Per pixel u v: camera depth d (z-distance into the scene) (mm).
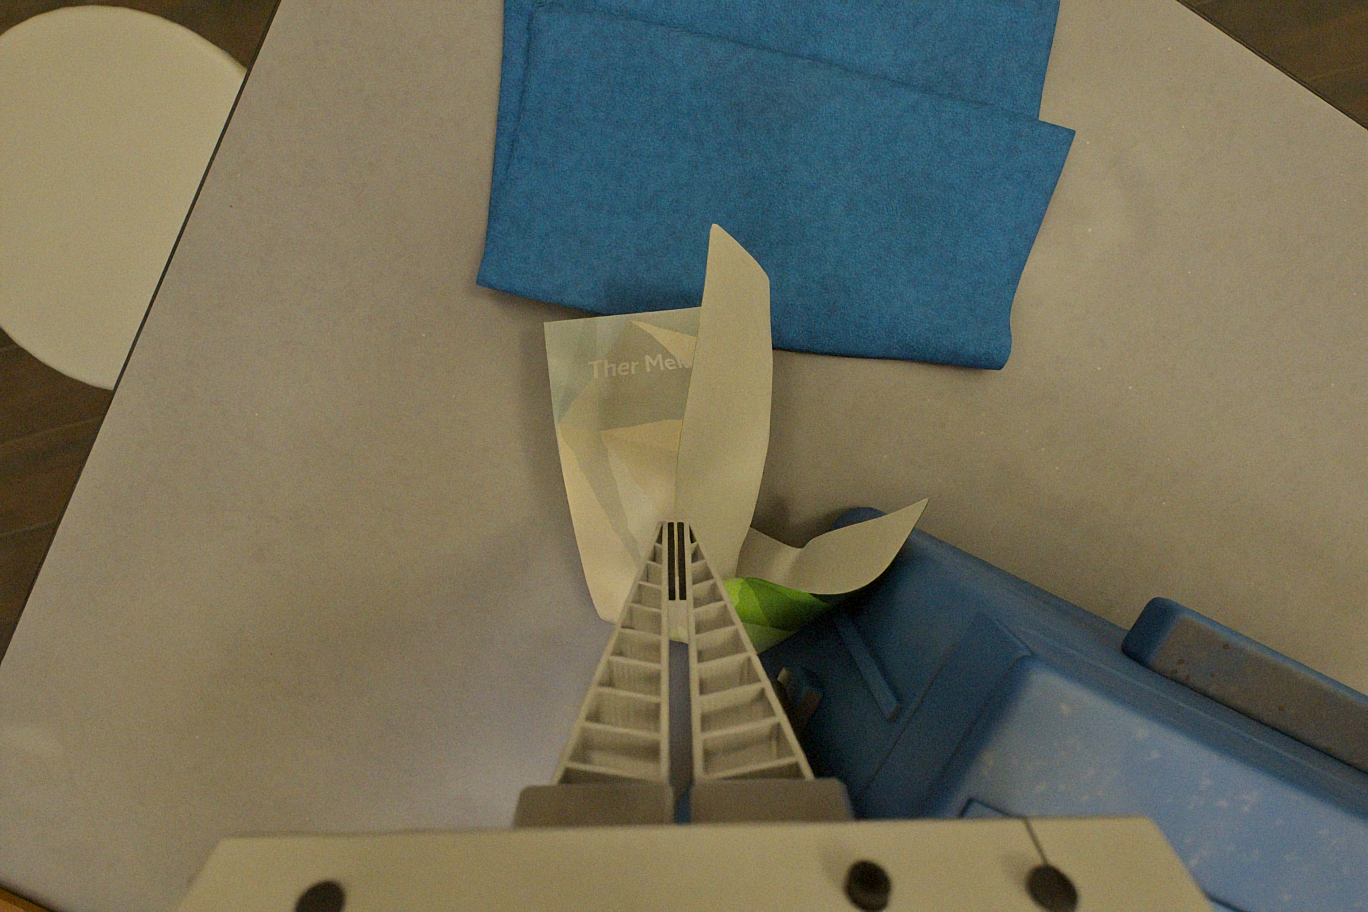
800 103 261
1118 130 267
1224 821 140
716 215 270
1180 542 298
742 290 219
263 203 276
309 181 274
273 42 265
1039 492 294
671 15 259
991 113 259
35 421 1161
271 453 295
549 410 290
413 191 275
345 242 279
